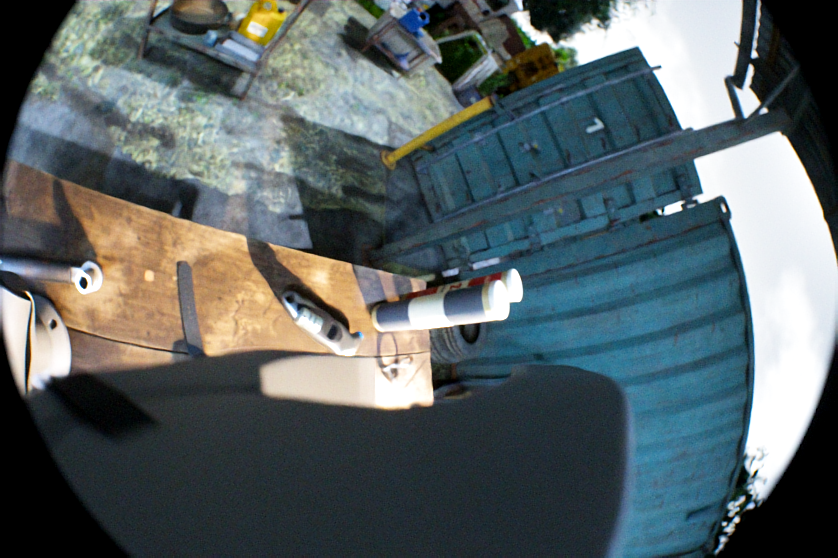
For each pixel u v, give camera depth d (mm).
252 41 904
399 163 2201
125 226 168
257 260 317
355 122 1875
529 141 1740
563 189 926
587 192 897
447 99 3857
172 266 217
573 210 1674
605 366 1292
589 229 1598
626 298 1323
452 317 357
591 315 1438
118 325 140
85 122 330
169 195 748
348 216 1593
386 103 2318
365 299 458
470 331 1787
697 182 1033
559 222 1745
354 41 2171
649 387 1035
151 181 675
